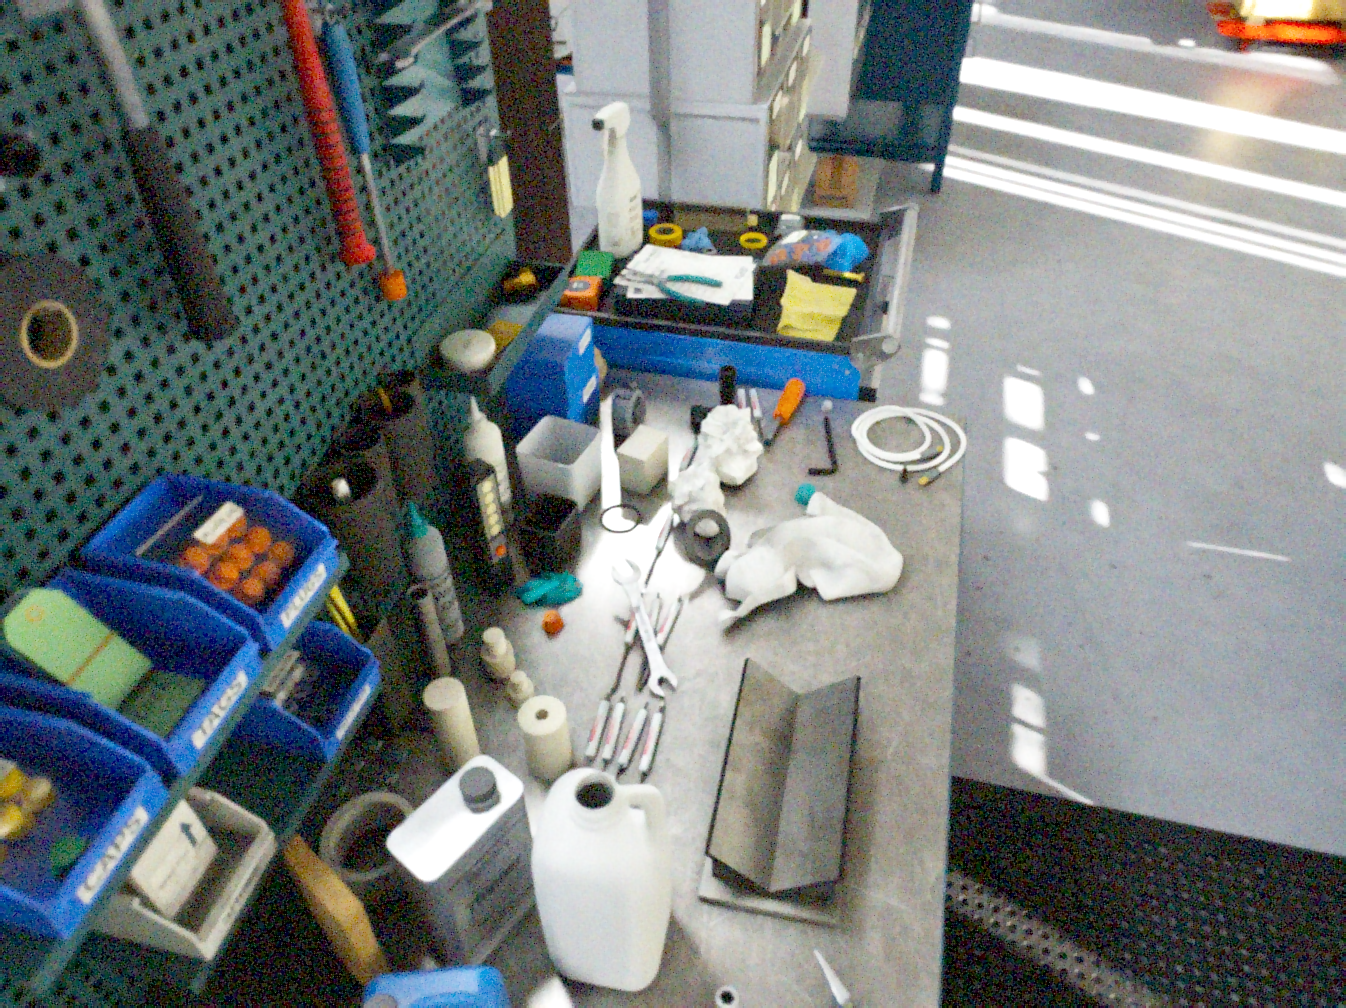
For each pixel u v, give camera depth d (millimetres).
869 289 1699
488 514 1201
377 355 1118
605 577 1289
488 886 860
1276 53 5684
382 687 1048
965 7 3771
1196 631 2368
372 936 782
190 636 724
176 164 799
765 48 1865
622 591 1270
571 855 745
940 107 4562
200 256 742
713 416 1430
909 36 3935
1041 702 2214
